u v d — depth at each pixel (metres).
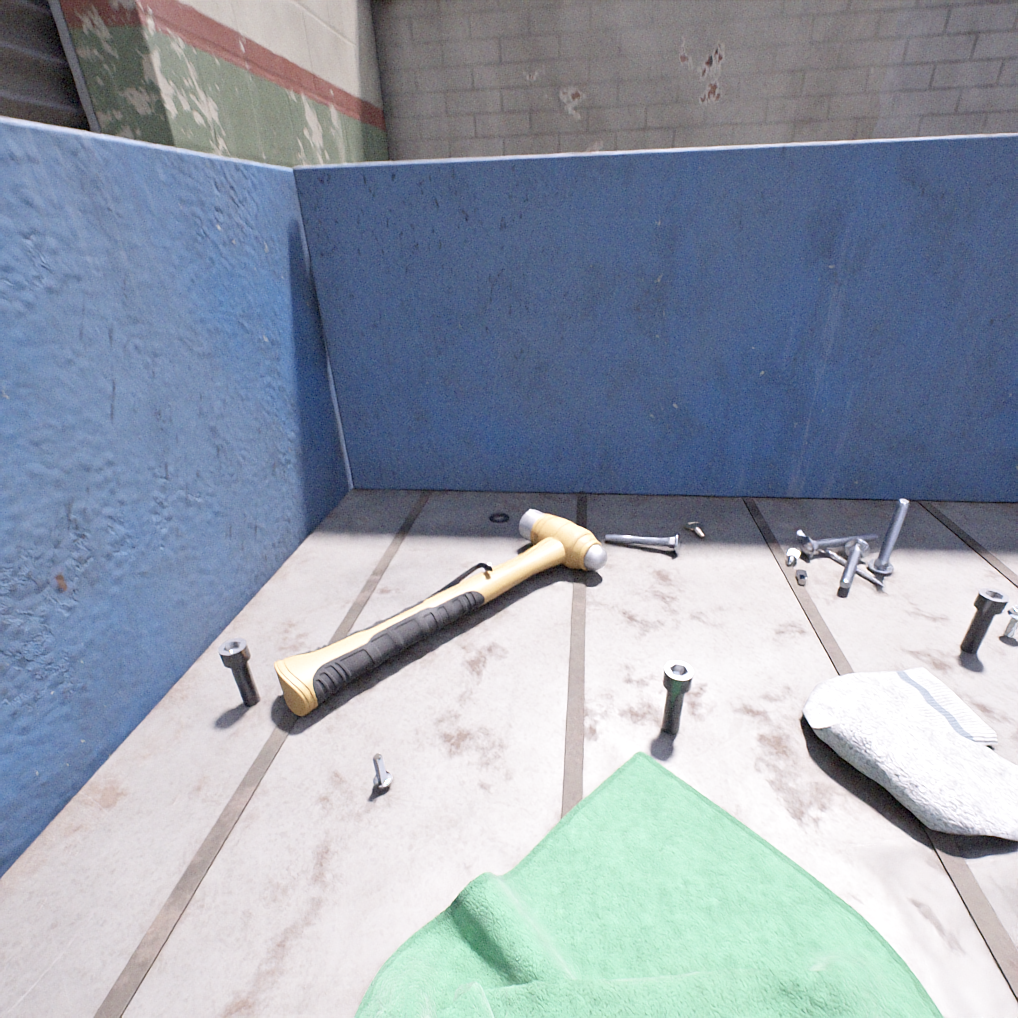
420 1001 0.232
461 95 2.145
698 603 0.497
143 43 1.031
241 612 0.505
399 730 0.381
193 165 0.436
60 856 0.310
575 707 0.392
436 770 0.352
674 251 0.560
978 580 0.516
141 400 0.392
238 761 0.362
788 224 0.538
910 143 0.498
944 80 1.971
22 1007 0.249
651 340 0.604
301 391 0.612
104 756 0.370
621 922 0.270
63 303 0.332
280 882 0.294
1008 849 0.298
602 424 0.656
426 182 0.555
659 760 0.354
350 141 1.904
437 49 2.084
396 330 0.629
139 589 0.395
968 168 0.502
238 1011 0.246
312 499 0.644
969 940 0.262
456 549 0.593
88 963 0.264
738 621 0.473
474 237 0.574
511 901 0.262
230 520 0.495
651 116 2.112
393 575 0.552
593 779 0.343
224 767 0.358
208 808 0.333
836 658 0.428
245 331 0.508
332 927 0.274
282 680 0.379
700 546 0.584
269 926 0.275
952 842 0.301
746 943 0.261
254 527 0.531
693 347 0.603
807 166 0.515
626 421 0.651
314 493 0.648
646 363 0.616
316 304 0.639
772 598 0.501
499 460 0.693
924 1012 0.236
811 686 0.406
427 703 0.402
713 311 0.583
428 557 0.580
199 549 0.456
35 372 0.316
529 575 0.511
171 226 0.415
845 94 2.019
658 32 1.992
